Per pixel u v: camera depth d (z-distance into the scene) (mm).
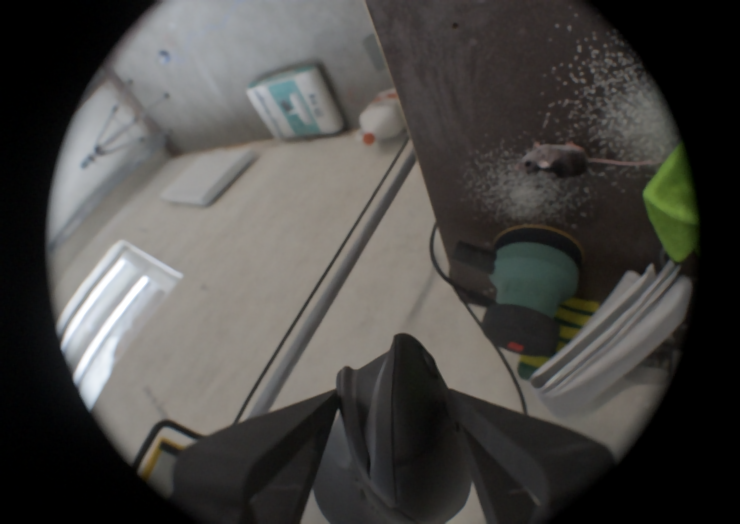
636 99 197
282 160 1540
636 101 198
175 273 1230
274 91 1341
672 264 281
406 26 244
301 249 981
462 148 324
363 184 1095
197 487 54
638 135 218
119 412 806
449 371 559
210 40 1366
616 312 297
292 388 660
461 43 235
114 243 1862
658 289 287
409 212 898
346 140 1399
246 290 952
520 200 342
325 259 904
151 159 2625
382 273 782
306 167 1372
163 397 783
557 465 54
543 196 322
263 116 1539
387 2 233
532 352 337
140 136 2500
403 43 258
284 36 1185
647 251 302
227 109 1798
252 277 984
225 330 867
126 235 1846
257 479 60
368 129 1104
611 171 258
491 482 84
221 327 883
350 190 1102
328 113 1339
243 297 935
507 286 358
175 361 862
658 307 282
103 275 1769
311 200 1161
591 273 378
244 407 385
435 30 236
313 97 1282
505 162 312
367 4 241
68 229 2061
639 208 269
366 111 1136
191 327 938
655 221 257
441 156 347
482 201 374
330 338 711
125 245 1873
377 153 1205
